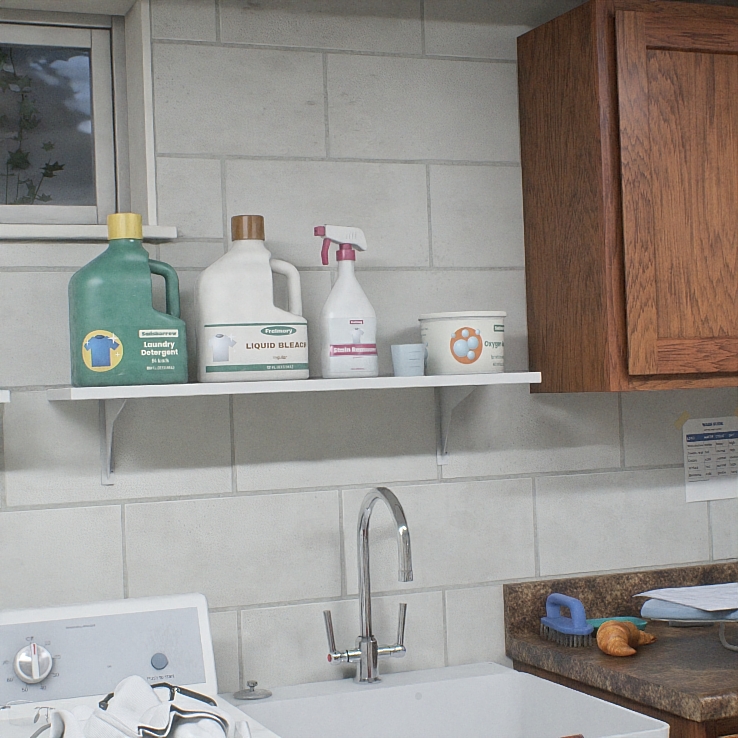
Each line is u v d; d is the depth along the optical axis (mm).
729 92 2614
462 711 2591
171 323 2368
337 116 2662
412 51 2723
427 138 2731
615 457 2870
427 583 2708
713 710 2183
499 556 2767
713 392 2964
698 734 2205
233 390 2343
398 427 2693
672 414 2924
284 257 2616
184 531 2532
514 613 2750
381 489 2494
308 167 2638
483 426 2760
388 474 2683
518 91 2811
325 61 2659
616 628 2539
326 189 2650
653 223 2545
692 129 2581
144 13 2527
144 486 2508
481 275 2767
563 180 2656
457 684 2592
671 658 2484
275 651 2590
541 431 2808
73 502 2461
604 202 2520
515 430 2786
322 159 2651
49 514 2444
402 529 2421
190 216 2551
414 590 2699
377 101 2694
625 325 2530
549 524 2809
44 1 2532
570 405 2834
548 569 2806
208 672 2323
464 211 2757
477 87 2774
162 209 2532
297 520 2613
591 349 2582
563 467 2824
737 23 2614
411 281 2711
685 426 2932
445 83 2748
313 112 2644
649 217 2531
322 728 2489
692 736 2214
